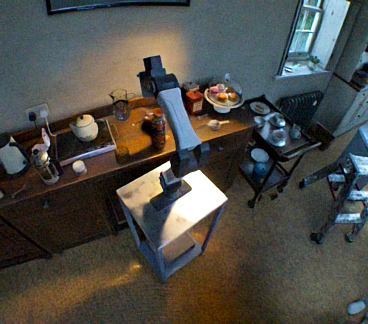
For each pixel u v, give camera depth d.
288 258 1.627
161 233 0.856
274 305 1.365
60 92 1.142
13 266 1.397
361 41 1.827
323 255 1.628
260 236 1.770
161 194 0.971
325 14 1.892
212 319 1.307
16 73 0.927
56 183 1.004
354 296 1.342
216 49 1.425
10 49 0.828
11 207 0.937
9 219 0.987
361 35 1.797
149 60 0.640
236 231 1.801
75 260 1.529
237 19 1.306
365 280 1.425
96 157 1.136
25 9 0.742
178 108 0.601
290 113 2.206
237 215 1.907
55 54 0.976
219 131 1.327
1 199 0.894
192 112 1.412
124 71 1.253
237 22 1.324
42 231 1.211
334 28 1.854
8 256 1.249
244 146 1.567
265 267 1.580
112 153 1.162
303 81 2.168
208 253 1.661
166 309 1.347
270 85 1.966
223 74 1.621
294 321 1.266
